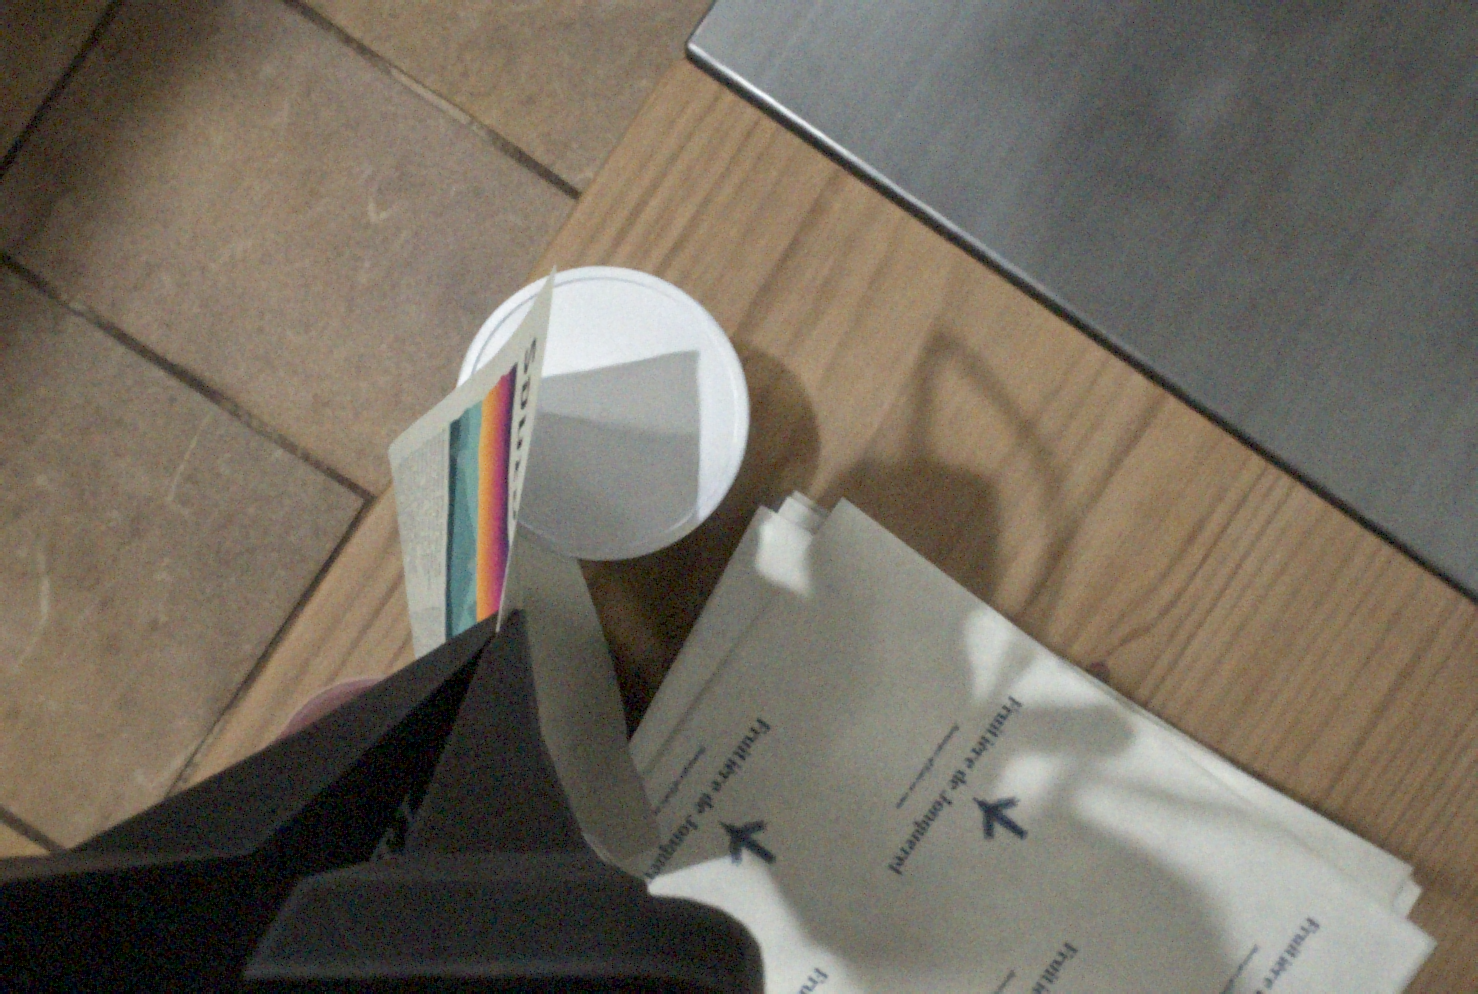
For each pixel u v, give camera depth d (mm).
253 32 1149
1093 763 258
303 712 275
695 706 252
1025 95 289
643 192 281
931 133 287
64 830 1134
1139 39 291
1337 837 263
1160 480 291
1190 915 260
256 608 1148
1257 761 293
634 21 1177
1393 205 296
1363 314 295
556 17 1171
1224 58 292
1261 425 293
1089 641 289
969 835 256
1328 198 294
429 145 1162
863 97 286
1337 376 294
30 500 1133
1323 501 295
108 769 1138
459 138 1164
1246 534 292
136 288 1141
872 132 286
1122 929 259
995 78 288
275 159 1151
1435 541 296
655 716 251
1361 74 295
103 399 1138
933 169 287
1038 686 257
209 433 1145
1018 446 288
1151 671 291
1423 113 296
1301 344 294
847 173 286
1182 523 291
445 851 69
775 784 253
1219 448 292
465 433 184
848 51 285
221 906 66
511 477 143
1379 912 263
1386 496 295
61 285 1136
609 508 198
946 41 287
